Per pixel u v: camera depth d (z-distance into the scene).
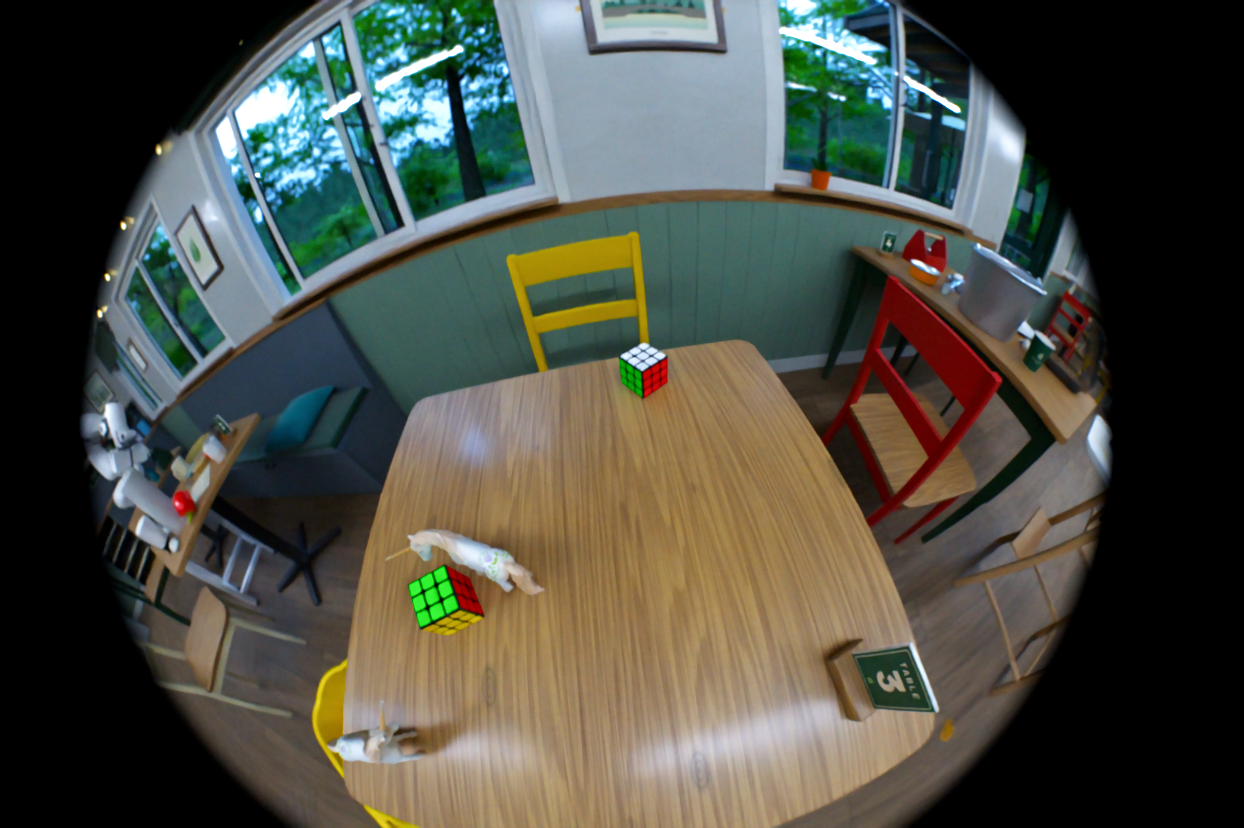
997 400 1.028
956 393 0.334
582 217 0.941
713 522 0.334
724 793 0.133
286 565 1.079
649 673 0.235
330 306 1.014
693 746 0.176
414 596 0.261
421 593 0.265
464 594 0.280
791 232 0.968
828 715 0.160
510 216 0.913
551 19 0.425
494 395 0.549
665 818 0.125
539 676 0.244
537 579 0.319
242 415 1.313
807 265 1.070
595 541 0.342
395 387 1.416
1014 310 0.345
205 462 0.611
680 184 0.863
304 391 1.261
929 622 0.558
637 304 0.881
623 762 0.174
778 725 0.170
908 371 1.314
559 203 0.901
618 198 0.895
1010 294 0.337
